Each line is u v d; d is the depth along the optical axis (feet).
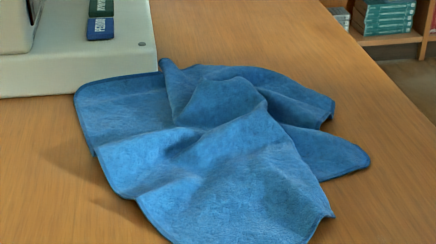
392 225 1.551
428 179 1.726
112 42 2.194
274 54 2.500
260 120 1.797
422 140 1.908
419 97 8.445
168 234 1.507
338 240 1.501
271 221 1.547
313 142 1.820
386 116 2.041
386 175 1.742
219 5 3.036
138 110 2.066
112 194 1.667
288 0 3.095
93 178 1.734
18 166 1.791
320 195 1.585
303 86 2.138
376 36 9.373
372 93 2.188
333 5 9.853
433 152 1.848
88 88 2.157
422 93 8.549
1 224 1.564
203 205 1.593
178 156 1.777
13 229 1.546
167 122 1.993
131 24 2.352
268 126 1.801
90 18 2.315
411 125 1.988
